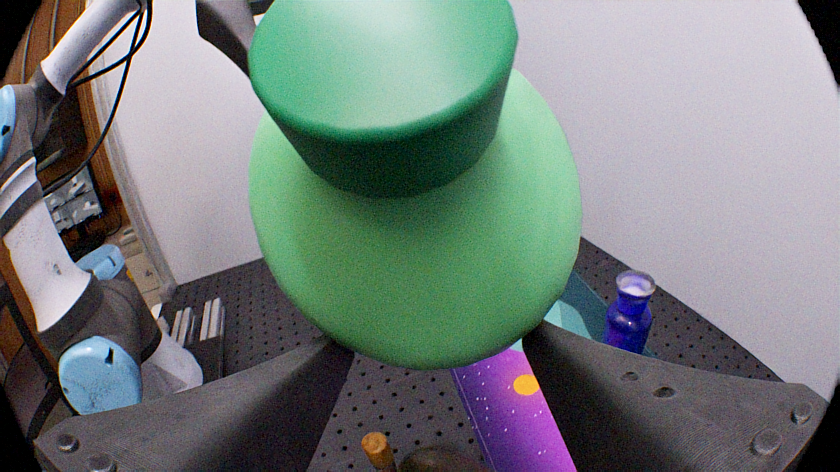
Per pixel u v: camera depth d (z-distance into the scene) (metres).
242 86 0.638
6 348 1.228
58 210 1.181
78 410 0.199
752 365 0.329
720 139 0.341
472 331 0.071
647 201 0.492
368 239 0.062
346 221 0.062
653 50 0.388
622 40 0.430
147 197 0.640
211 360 0.464
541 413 0.373
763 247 0.313
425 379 0.448
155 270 0.673
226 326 0.589
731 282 0.373
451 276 0.065
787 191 0.262
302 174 0.065
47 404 0.650
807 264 0.244
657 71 0.397
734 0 0.234
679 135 0.401
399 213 0.059
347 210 0.061
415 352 0.073
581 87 0.545
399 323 0.070
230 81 0.625
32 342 0.655
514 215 0.065
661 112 0.417
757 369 0.320
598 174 0.578
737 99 0.297
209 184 0.685
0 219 0.139
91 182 1.218
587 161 0.594
